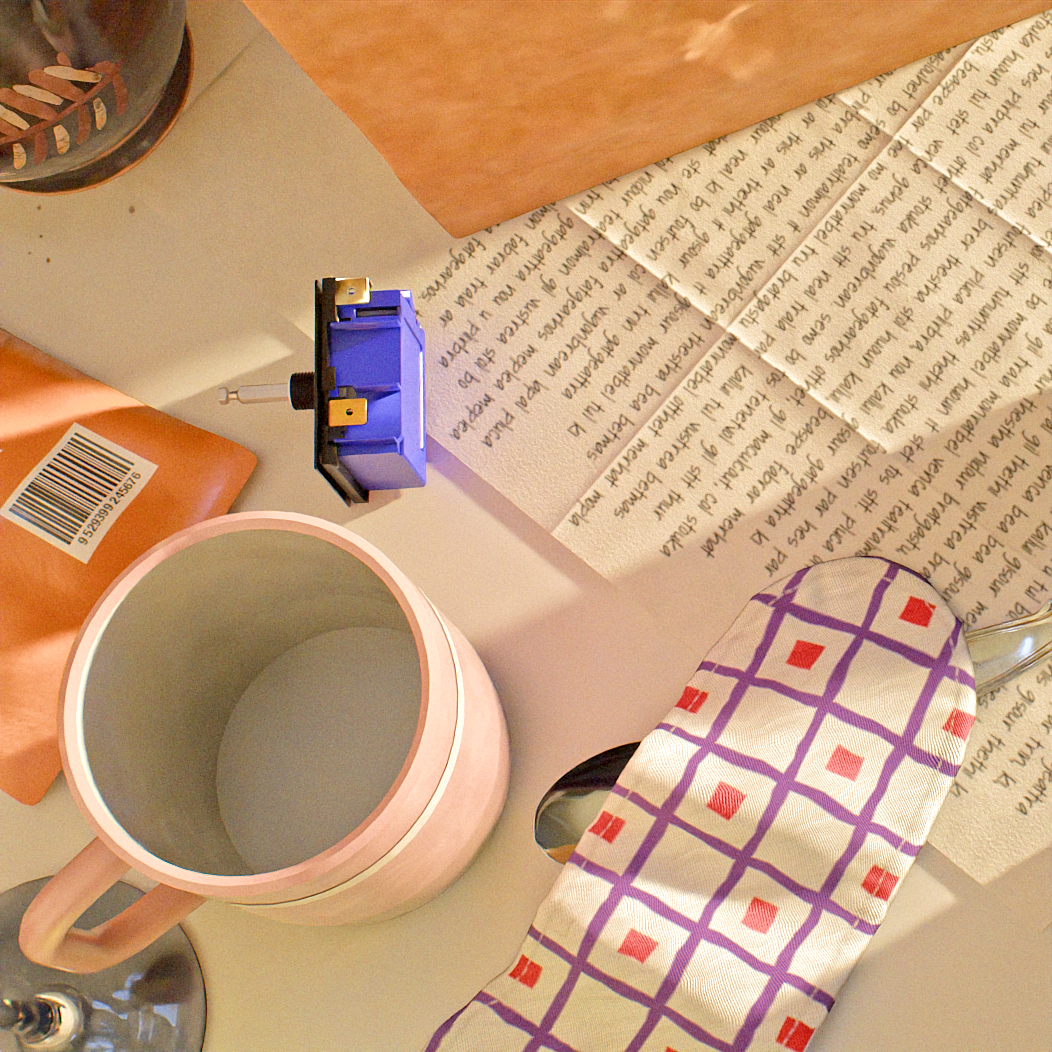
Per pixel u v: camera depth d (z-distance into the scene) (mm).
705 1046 603
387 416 627
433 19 578
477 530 654
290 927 624
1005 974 610
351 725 633
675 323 668
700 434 658
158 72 652
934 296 666
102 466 650
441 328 671
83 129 639
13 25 610
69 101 628
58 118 630
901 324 664
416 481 652
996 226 671
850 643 633
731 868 615
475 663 598
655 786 612
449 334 671
